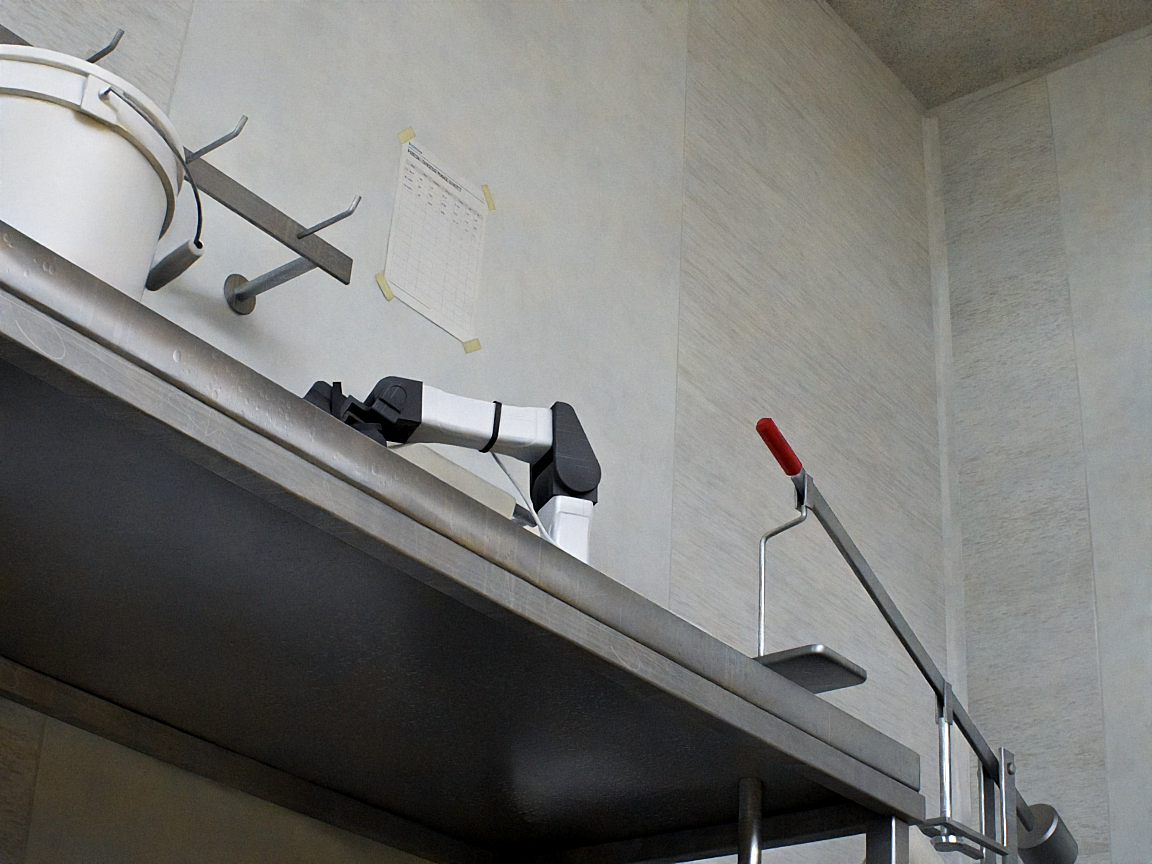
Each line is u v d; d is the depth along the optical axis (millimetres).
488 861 2435
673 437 3248
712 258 3534
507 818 2302
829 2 4321
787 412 3615
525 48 3193
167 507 1531
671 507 3182
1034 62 4459
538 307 3016
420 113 2892
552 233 3107
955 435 4186
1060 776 3652
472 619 1710
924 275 4361
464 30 3053
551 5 3302
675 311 3368
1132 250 4073
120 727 1996
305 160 2634
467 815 2301
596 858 2375
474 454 2777
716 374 3429
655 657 1752
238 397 1391
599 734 1985
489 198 2980
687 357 3359
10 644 1859
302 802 2191
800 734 1933
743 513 3375
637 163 3399
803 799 2163
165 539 1590
